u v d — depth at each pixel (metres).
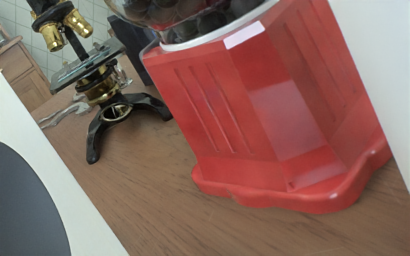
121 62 0.861
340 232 0.225
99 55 0.470
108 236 0.217
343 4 0.145
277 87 0.233
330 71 0.247
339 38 0.254
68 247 0.101
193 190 0.335
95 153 0.496
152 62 0.287
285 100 0.235
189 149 0.394
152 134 0.471
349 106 0.254
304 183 0.249
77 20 0.440
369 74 0.155
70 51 2.710
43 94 2.258
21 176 0.106
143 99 0.542
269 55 0.227
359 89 0.261
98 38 2.736
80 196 0.208
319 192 0.239
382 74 0.148
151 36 0.572
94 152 0.497
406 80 0.140
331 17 0.252
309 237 0.233
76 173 0.502
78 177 0.489
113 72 0.510
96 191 0.432
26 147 0.193
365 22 0.140
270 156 0.254
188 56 0.256
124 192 0.396
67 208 0.203
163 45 0.279
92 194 0.431
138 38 0.570
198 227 0.294
